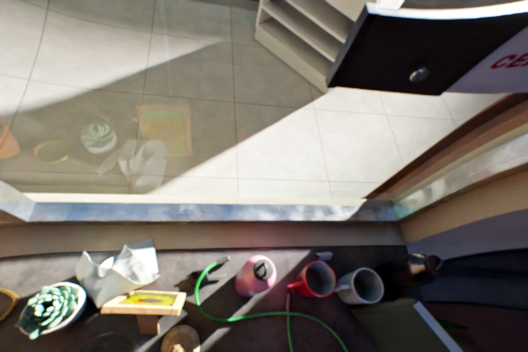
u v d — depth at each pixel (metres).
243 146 1.827
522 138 0.570
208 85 2.003
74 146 1.603
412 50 0.313
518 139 0.574
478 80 0.369
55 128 1.630
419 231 0.823
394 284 0.740
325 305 0.743
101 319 0.637
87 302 0.642
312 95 2.163
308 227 0.834
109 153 1.624
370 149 2.028
